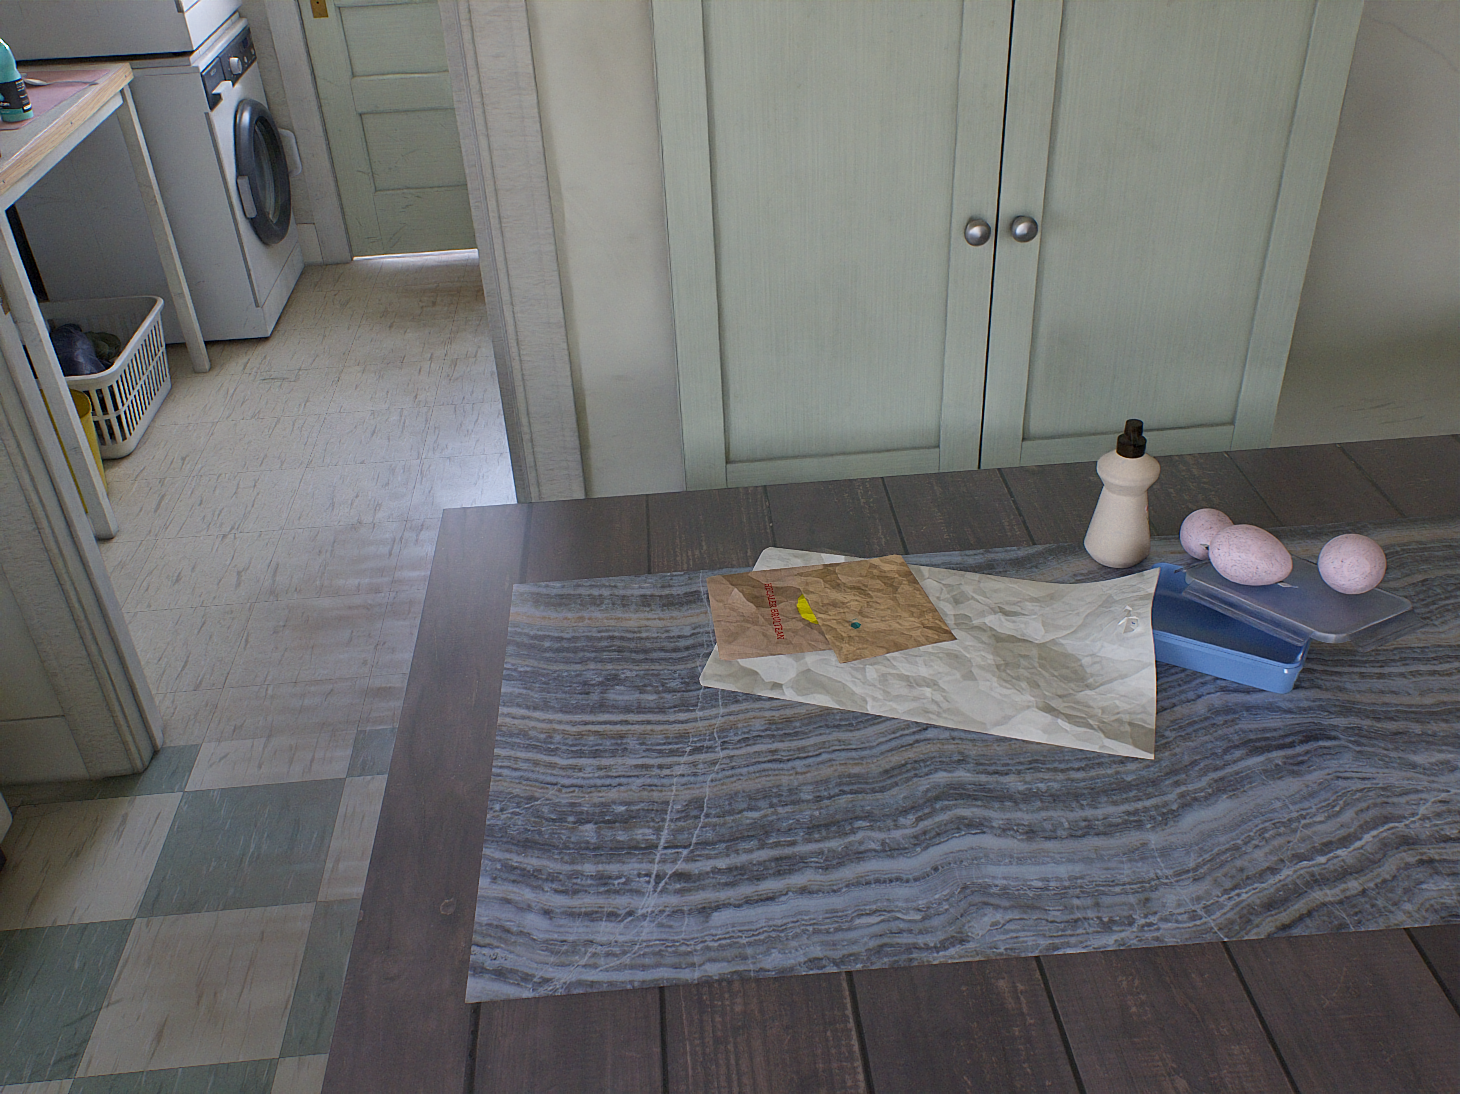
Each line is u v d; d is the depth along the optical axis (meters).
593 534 1.650
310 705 2.735
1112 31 1.622
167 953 2.222
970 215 1.729
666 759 1.304
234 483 3.505
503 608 1.530
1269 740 1.288
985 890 1.150
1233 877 1.150
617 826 1.232
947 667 1.399
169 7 3.684
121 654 2.508
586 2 1.883
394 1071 1.032
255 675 2.826
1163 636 1.371
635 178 2.026
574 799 1.264
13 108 3.137
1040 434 1.928
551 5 1.882
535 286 2.095
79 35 3.708
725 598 1.518
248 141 4.038
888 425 1.902
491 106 1.940
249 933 2.248
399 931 1.146
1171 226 1.766
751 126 1.654
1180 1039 1.024
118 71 3.541
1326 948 1.088
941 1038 1.033
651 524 1.663
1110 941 1.099
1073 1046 1.023
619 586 1.551
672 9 1.564
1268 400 1.914
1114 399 1.904
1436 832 1.182
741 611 1.495
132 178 3.931
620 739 1.331
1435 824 1.190
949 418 1.893
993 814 1.223
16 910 2.317
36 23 3.685
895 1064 1.016
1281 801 1.221
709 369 1.824
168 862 2.392
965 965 1.089
